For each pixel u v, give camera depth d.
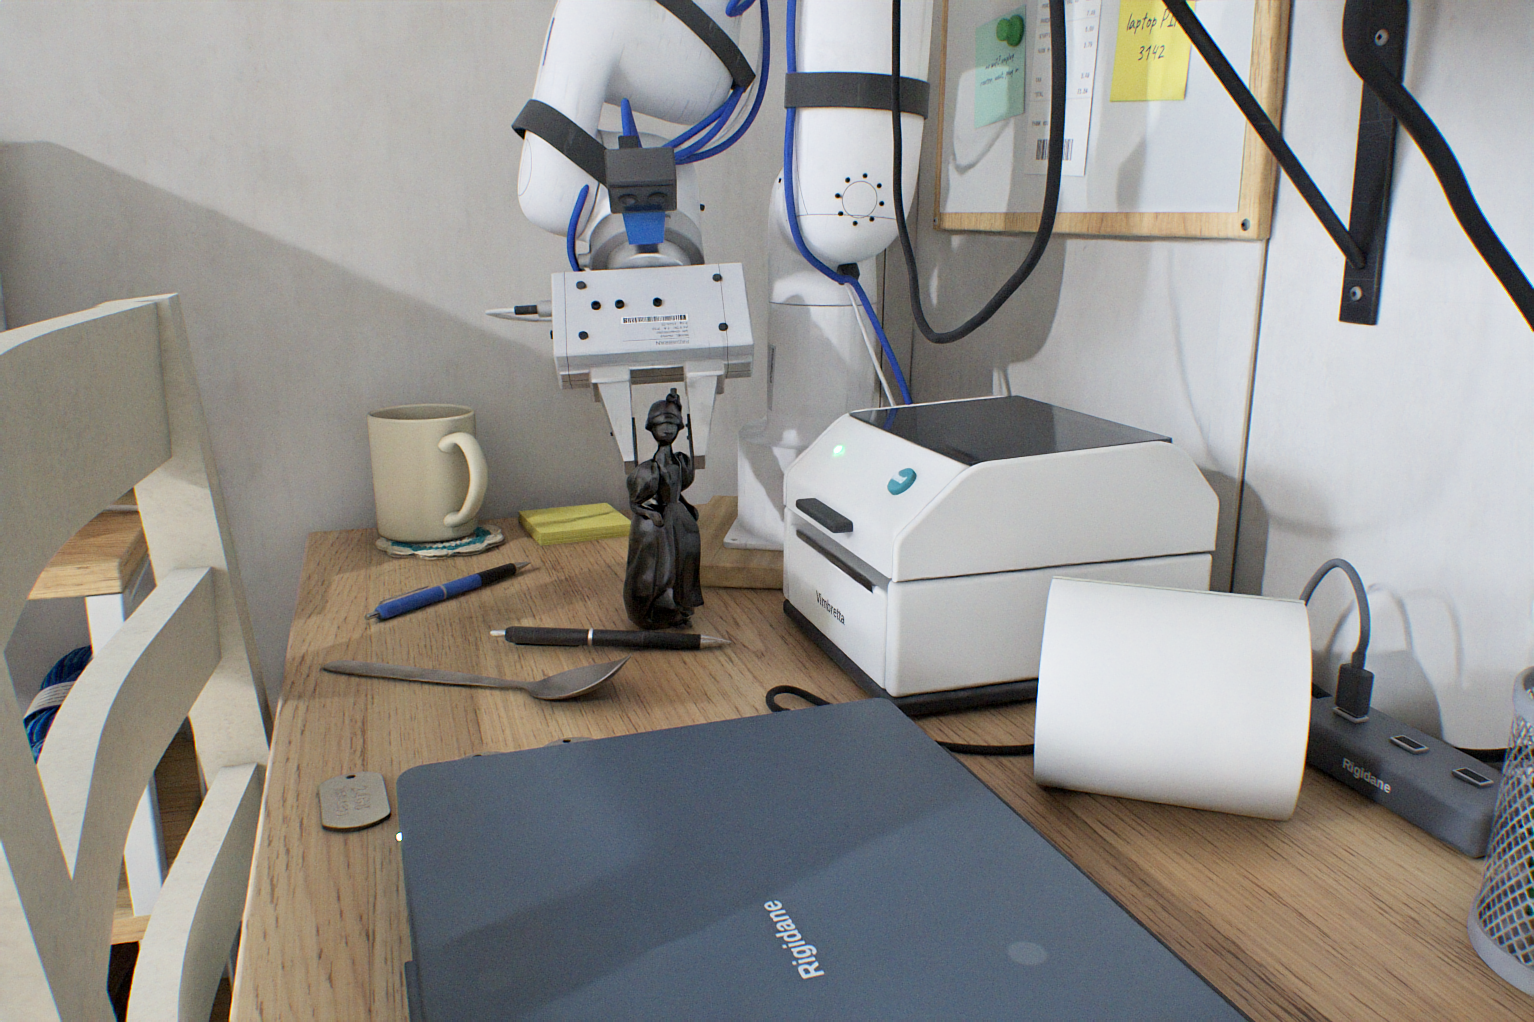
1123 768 0.481
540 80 0.763
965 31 0.935
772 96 1.002
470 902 0.389
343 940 0.410
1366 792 0.515
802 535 0.692
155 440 0.545
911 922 0.381
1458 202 0.298
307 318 0.920
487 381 0.976
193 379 0.589
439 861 0.414
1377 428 0.591
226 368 0.909
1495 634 0.532
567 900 0.391
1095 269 0.812
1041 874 0.409
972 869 0.412
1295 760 0.456
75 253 0.856
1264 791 0.466
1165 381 0.748
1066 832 0.488
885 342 0.799
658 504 0.704
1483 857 0.467
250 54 0.866
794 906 0.389
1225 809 0.485
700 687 0.632
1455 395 0.545
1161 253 0.743
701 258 0.782
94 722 0.406
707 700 0.615
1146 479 0.604
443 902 0.389
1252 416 0.676
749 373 0.757
